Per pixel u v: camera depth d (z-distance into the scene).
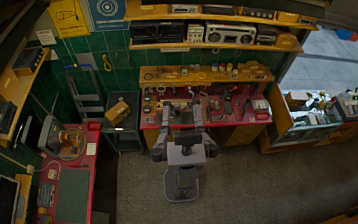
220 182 2.636
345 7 1.299
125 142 2.716
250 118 2.264
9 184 1.186
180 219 2.332
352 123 2.201
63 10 1.455
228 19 1.394
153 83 2.051
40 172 1.805
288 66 2.154
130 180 2.603
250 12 1.365
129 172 2.668
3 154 1.267
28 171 1.573
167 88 2.470
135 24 1.426
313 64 4.205
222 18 1.386
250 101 2.407
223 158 2.844
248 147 2.953
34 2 0.971
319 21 1.592
